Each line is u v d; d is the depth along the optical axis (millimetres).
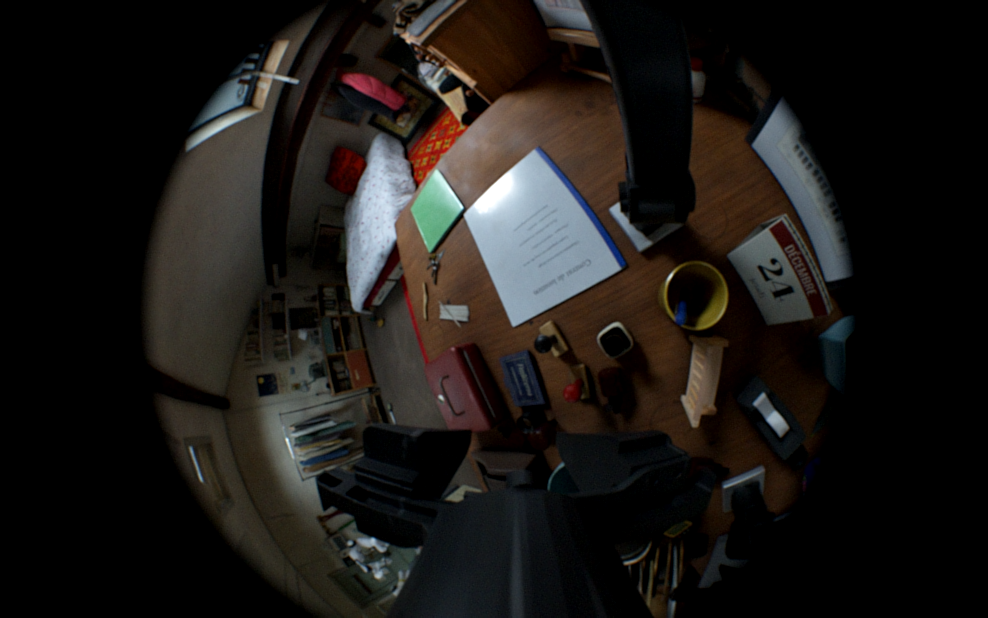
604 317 307
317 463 1614
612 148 264
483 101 892
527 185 368
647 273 262
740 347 176
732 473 151
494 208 420
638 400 274
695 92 127
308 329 2577
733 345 183
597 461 76
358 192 2000
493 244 428
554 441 367
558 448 123
